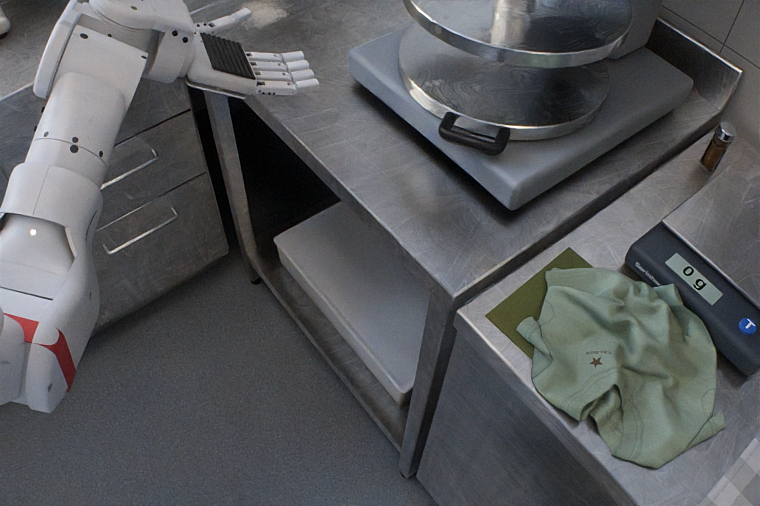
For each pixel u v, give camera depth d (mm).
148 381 1715
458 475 1145
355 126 963
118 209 1443
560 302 786
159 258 1654
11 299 444
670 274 763
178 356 1759
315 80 750
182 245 1677
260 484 1550
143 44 612
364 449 1600
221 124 1355
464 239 833
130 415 1657
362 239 1640
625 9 786
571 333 758
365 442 1611
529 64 734
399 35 995
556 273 797
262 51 1084
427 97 860
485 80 879
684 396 714
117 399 1683
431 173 903
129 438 1619
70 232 500
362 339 1472
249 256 1742
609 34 747
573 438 700
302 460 1585
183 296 1874
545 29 749
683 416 698
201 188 1572
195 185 1551
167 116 1344
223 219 2044
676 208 810
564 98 858
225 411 1663
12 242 485
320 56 1071
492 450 948
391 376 1414
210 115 1350
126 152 1342
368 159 920
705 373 732
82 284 488
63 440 1613
